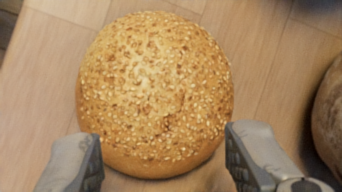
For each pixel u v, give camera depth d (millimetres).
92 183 101
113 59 158
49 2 181
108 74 158
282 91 209
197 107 163
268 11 204
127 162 168
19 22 180
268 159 95
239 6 201
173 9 194
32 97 182
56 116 185
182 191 201
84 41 186
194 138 166
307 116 213
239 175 103
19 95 181
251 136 107
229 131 115
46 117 184
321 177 217
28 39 180
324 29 212
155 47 159
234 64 202
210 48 171
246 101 205
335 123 166
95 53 163
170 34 163
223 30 200
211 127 168
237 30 201
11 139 182
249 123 114
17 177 183
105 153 169
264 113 208
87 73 164
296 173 91
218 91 169
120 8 188
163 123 161
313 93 213
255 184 90
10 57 180
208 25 198
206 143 171
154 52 158
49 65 183
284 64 208
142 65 157
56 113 185
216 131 172
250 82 205
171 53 160
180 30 166
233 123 117
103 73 158
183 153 167
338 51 214
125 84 156
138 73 157
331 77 175
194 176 202
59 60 184
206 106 165
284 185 84
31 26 180
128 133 159
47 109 184
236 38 202
